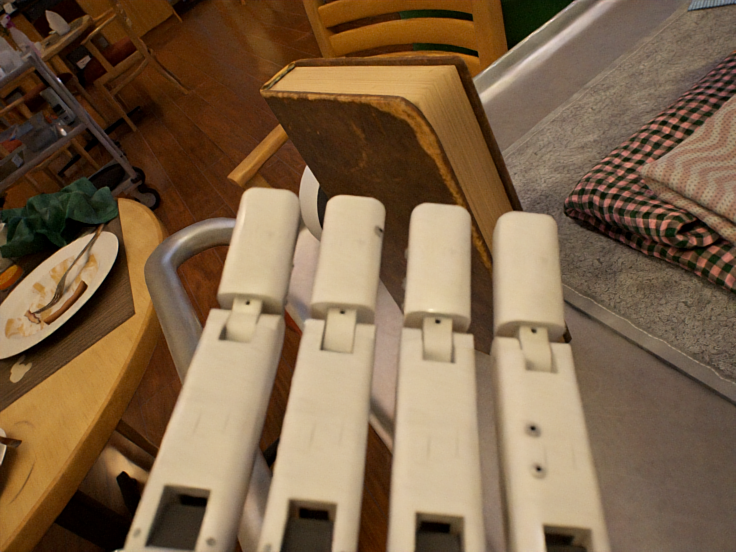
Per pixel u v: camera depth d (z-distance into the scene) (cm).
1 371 89.6
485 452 30.4
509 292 12.5
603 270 34.3
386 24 106.6
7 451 73.8
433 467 9.8
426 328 12.2
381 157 25.5
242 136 312.2
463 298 12.4
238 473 9.7
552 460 10.0
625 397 28.9
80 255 99.7
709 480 24.7
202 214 268.8
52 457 68.5
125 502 163.8
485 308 29.8
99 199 113.5
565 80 50.7
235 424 10.2
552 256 12.9
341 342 11.9
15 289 103.5
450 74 22.1
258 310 12.4
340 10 110.9
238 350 11.4
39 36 571.9
